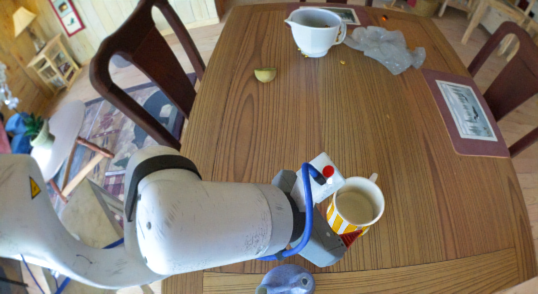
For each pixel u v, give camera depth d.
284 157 0.509
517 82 0.539
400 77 0.627
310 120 0.549
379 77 0.621
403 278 0.416
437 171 0.507
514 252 0.430
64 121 1.004
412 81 0.624
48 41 1.300
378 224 0.457
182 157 0.200
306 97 0.578
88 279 0.139
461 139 0.542
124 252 0.202
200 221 0.156
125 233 0.196
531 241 0.440
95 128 1.470
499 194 0.490
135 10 0.388
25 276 0.930
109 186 1.271
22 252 0.087
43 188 0.113
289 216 0.229
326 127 0.542
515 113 1.676
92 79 0.316
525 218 0.465
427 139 0.541
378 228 0.454
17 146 0.960
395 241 0.444
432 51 0.706
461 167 0.515
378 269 0.424
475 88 0.635
